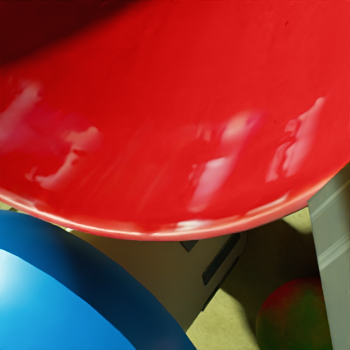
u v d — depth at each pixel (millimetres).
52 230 266
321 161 159
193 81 248
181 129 232
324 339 320
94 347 242
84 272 250
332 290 84
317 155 164
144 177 221
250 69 234
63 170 236
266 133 199
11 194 231
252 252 401
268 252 393
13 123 252
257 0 257
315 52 209
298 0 238
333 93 182
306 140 176
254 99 220
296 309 337
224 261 365
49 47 273
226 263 369
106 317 242
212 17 266
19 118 253
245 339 459
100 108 254
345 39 196
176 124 236
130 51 270
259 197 174
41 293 245
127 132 242
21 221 269
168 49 265
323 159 159
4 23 273
